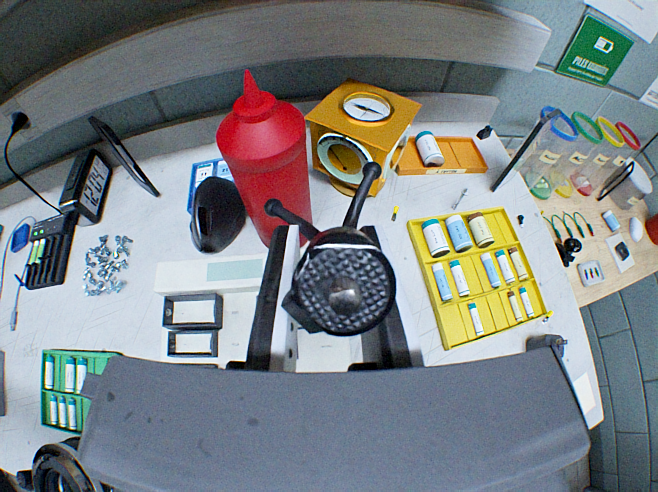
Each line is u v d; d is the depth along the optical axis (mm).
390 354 58
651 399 574
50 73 222
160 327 329
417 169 422
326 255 55
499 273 356
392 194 419
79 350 306
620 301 813
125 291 349
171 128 416
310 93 432
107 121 378
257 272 320
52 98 253
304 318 62
